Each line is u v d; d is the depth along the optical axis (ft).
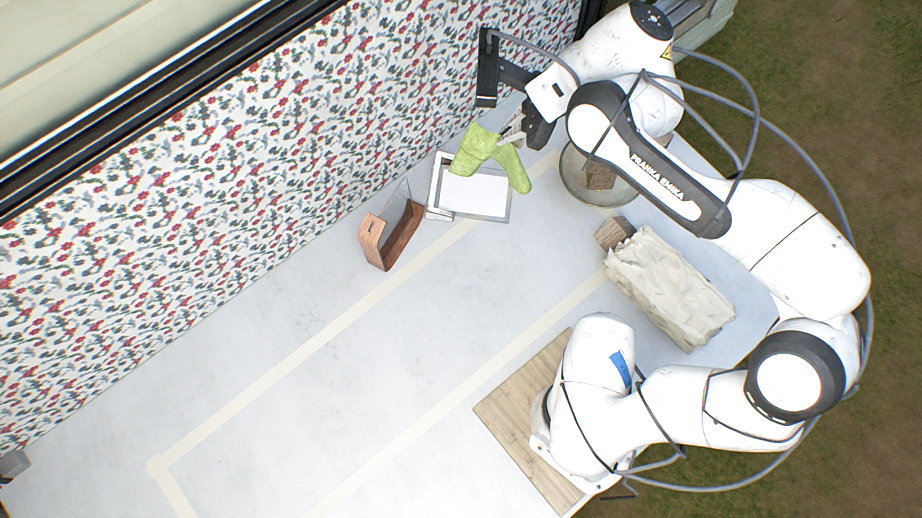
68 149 2.815
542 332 4.898
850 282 2.683
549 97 3.252
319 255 5.098
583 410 3.414
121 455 4.636
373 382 4.787
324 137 4.188
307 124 3.965
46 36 2.659
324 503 4.528
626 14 2.973
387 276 5.042
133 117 2.866
